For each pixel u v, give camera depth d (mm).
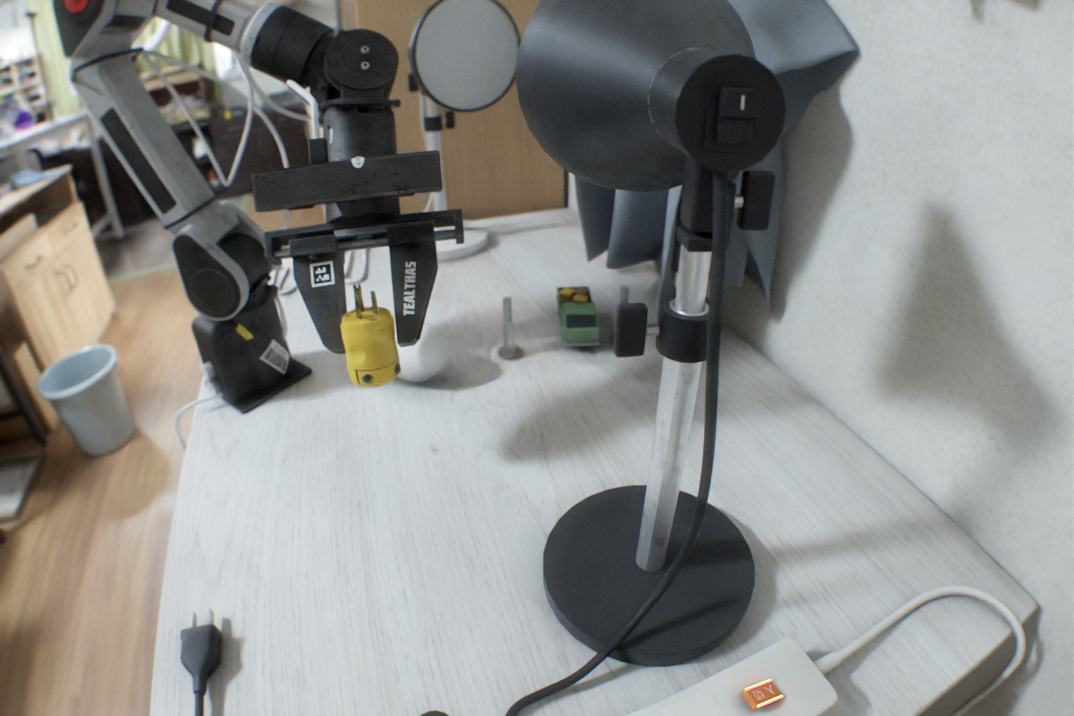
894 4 338
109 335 2136
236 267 464
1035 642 313
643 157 255
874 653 297
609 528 379
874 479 425
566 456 465
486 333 634
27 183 1615
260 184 331
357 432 492
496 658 313
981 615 305
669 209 497
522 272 771
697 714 254
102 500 1325
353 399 533
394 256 402
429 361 524
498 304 693
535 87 275
